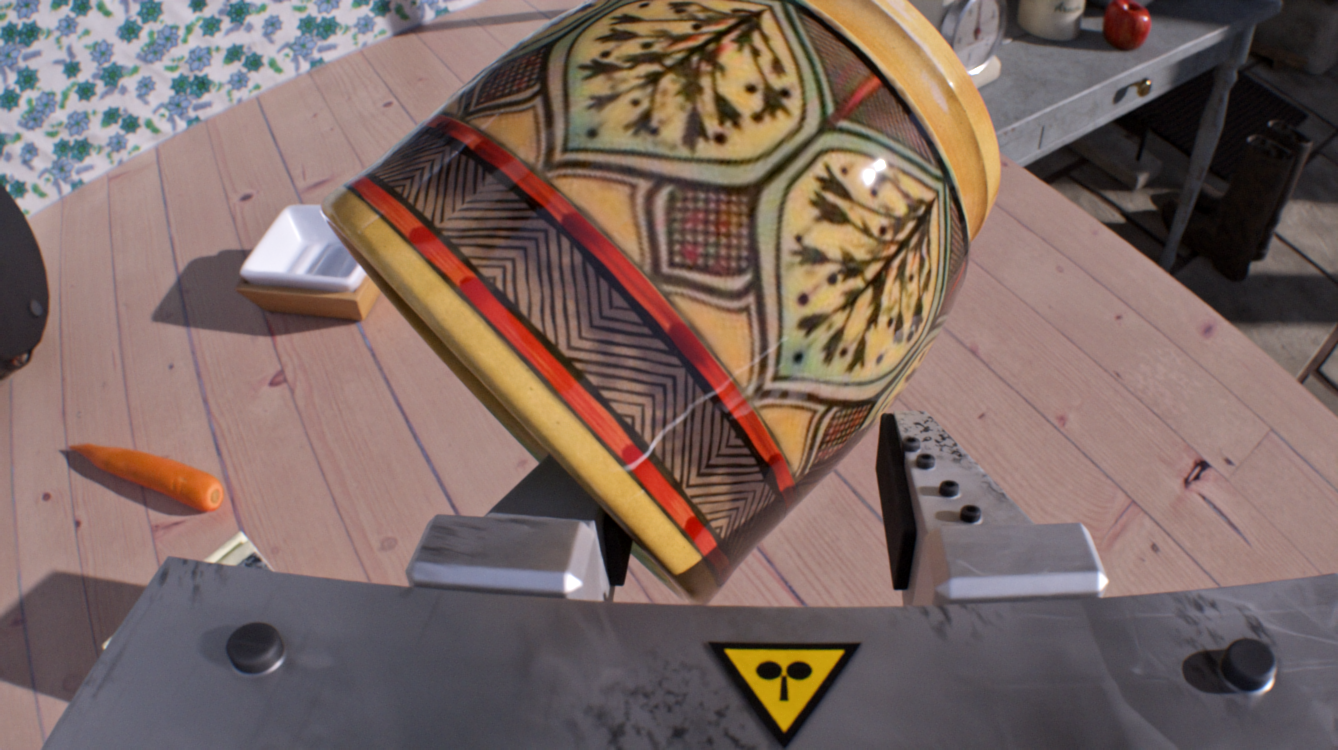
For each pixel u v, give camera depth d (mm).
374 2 959
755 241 109
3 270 618
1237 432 529
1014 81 1089
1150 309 612
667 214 107
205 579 87
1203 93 2392
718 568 123
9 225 645
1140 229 1983
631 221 106
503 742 69
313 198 782
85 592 505
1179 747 62
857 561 498
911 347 129
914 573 110
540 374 101
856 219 114
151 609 82
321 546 528
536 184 107
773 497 124
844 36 120
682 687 75
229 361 646
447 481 557
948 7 966
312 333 659
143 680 73
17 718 435
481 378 101
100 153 859
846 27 127
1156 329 598
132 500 558
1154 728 65
